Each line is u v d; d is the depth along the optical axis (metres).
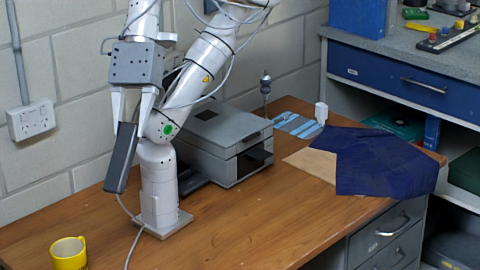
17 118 1.801
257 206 1.962
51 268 1.739
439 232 2.857
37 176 1.944
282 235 1.843
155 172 1.778
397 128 2.710
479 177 2.420
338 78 2.641
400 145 2.244
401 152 2.206
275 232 1.855
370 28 2.437
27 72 1.818
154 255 1.779
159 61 1.554
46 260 1.766
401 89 2.445
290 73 2.590
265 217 1.915
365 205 1.957
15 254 1.789
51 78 1.874
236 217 1.917
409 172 2.098
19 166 1.892
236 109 2.172
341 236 1.869
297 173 2.110
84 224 1.899
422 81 2.372
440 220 2.883
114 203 1.985
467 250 2.751
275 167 2.142
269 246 1.804
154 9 1.565
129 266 1.742
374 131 2.313
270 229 1.867
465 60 2.275
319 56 2.678
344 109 2.843
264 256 1.769
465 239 2.813
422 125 2.728
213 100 2.230
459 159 2.522
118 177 1.514
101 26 1.934
